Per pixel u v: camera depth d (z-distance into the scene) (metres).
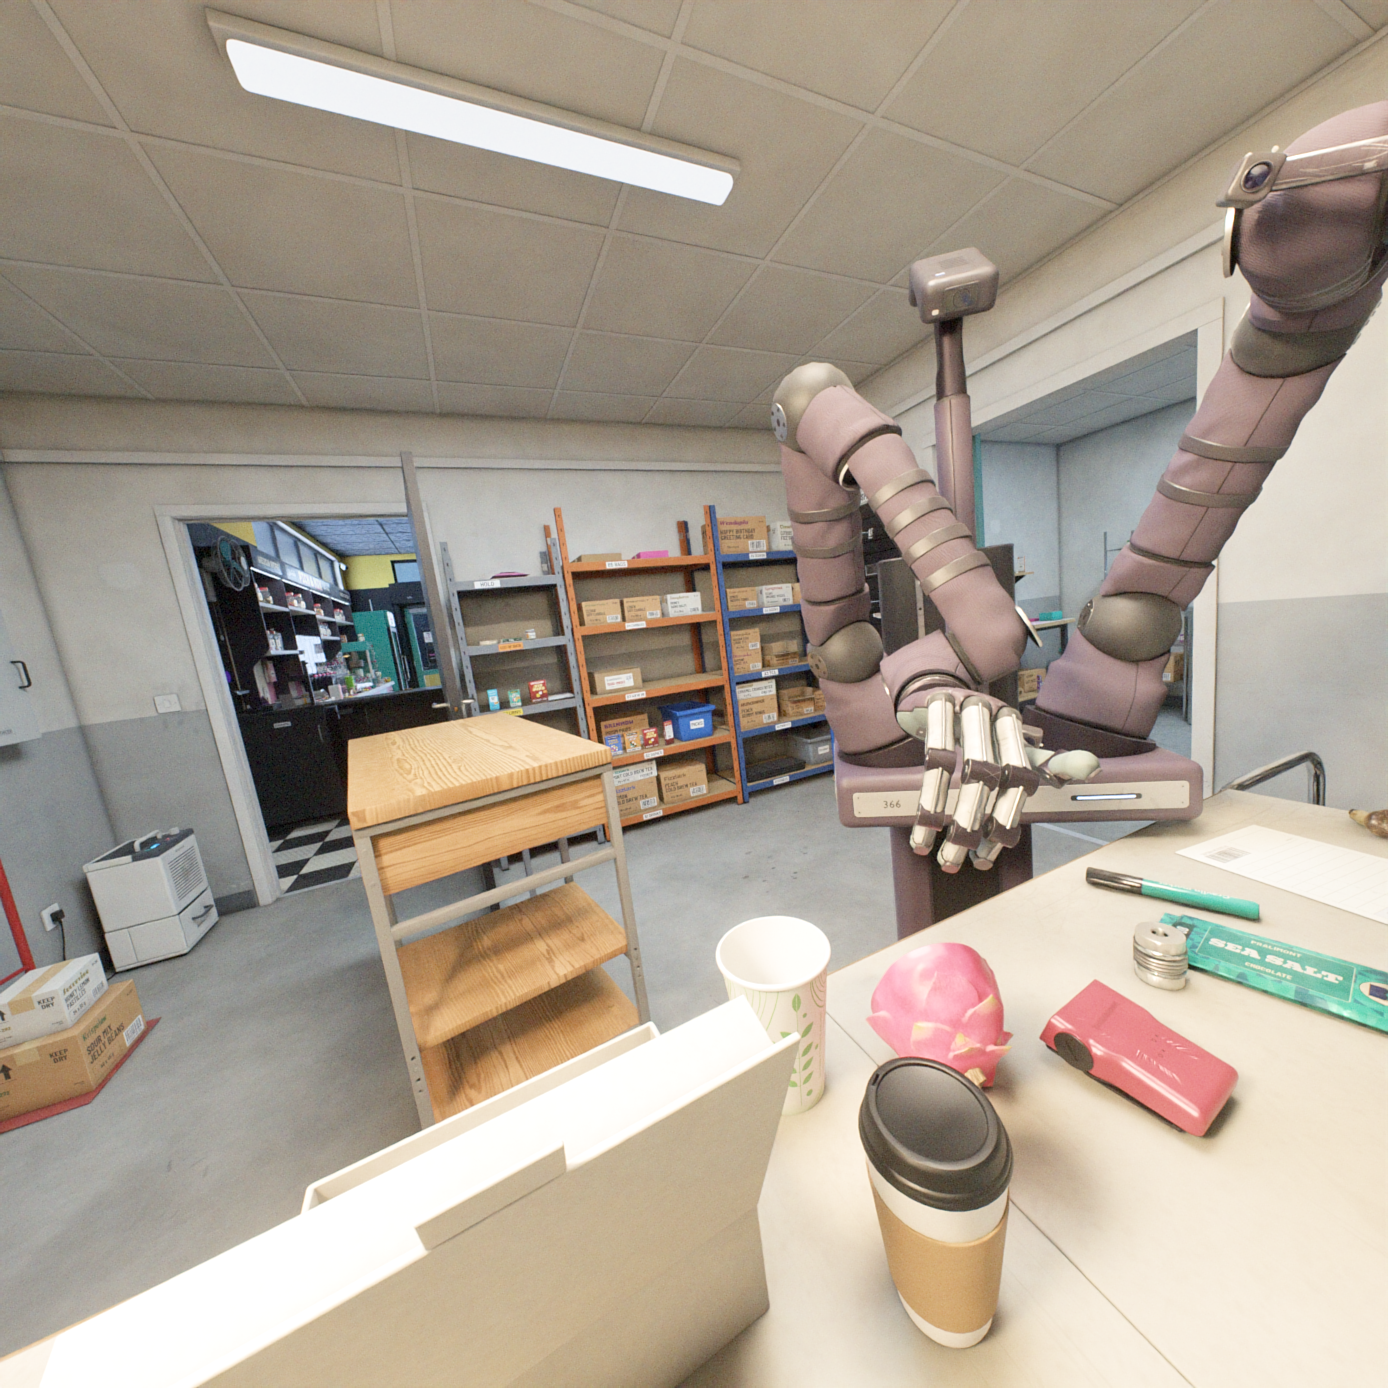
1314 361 0.509
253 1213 1.209
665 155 1.472
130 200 1.452
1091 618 0.734
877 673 0.804
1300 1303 0.241
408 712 4.645
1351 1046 0.362
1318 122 1.497
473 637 3.138
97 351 2.079
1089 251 2.043
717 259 1.964
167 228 1.555
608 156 1.413
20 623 2.237
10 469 2.305
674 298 2.168
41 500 2.351
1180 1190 0.290
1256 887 0.548
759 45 1.243
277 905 2.786
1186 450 0.601
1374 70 1.400
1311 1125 0.315
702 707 3.518
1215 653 1.899
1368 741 1.612
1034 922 0.533
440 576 3.038
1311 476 1.624
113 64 1.132
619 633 3.508
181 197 1.461
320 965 2.180
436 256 1.787
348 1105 1.474
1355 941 0.457
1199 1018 0.398
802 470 0.637
